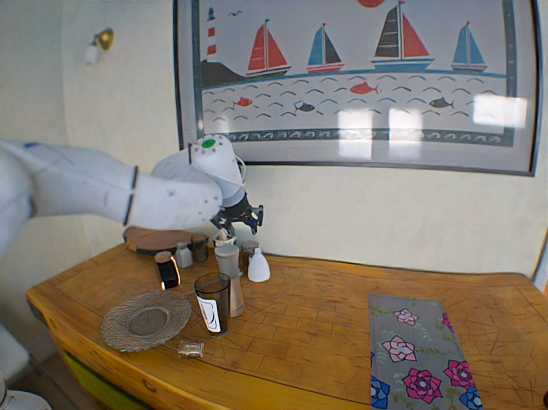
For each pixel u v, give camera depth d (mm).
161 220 290
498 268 723
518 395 304
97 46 1037
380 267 876
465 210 722
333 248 918
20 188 141
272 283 783
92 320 575
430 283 722
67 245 1342
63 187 209
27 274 1080
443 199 739
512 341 433
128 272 835
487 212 696
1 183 127
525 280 633
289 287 748
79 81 1144
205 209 337
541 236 640
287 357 483
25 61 942
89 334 523
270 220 974
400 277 775
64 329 558
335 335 541
